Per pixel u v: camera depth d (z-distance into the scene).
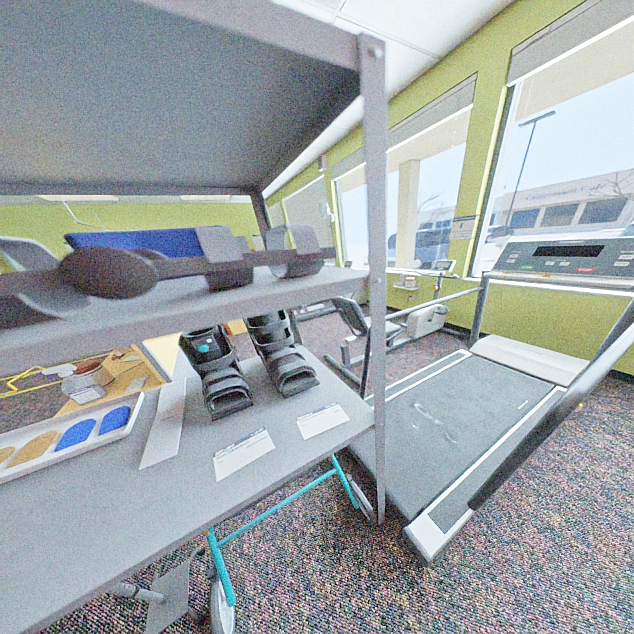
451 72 1.696
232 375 0.624
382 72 0.208
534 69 1.361
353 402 0.587
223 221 6.264
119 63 0.194
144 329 0.201
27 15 0.150
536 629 0.648
